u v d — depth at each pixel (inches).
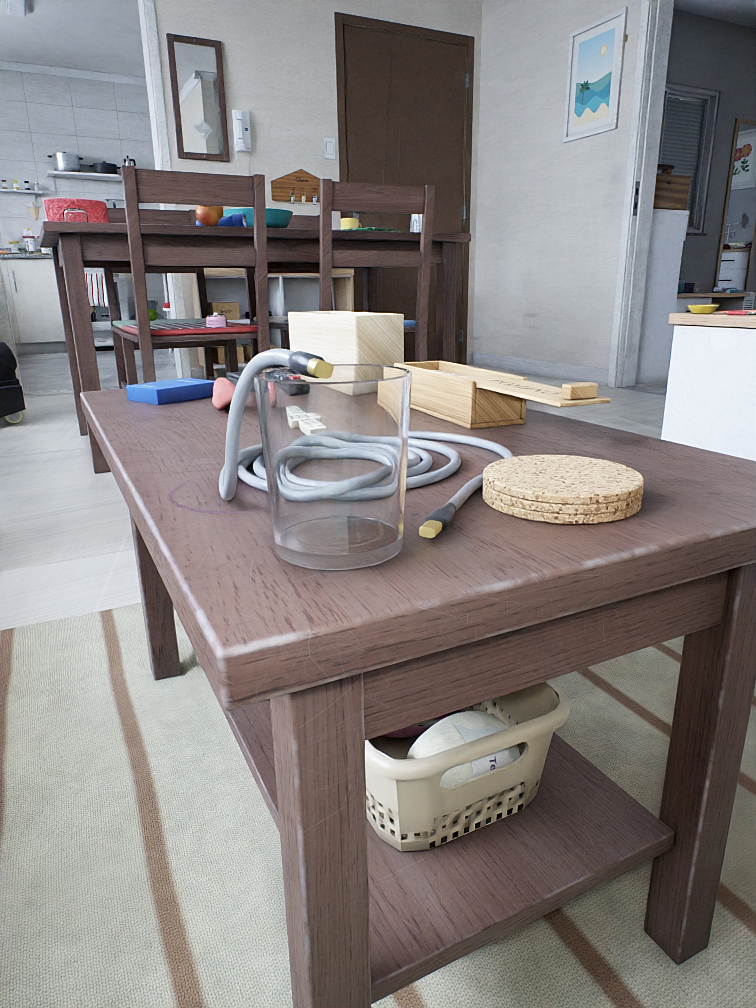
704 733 20.42
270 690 10.73
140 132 269.45
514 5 166.37
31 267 246.02
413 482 18.20
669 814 22.21
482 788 21.51
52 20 207.40
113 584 53.89
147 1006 21.89
